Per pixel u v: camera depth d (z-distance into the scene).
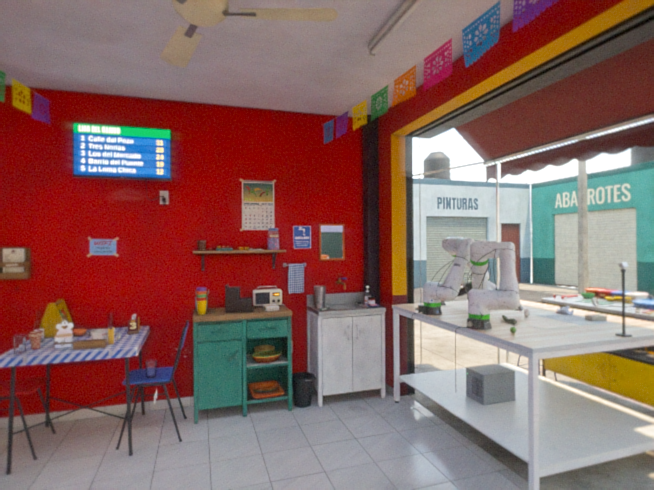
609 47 2.115
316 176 3.975
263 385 3.646
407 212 3.894
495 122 3.783
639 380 2.979
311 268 3.955
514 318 2.974
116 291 3.429
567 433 2.539
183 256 3.595
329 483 2.422
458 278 3.014
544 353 2.165
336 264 4.034
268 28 2.396
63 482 2.446
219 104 3.691
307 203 3.946
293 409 3.515
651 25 1.900
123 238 3.448
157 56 2.738
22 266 3.163
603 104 2.923
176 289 3.575
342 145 4.060
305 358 3.931
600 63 2.697
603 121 3.039
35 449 2.846
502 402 3.037
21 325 3.218
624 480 2.420
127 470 2.575
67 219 3.320
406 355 3.820
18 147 3.218
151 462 2.669
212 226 3.672
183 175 3.598
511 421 2.718
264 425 3.207
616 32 1.971
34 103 2.998
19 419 3.207
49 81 3.135
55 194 3.295
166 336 3.548
